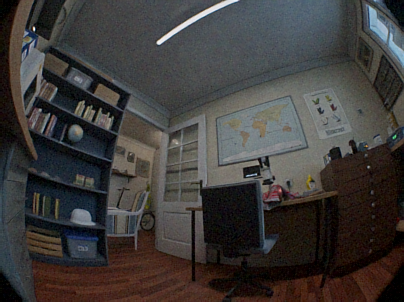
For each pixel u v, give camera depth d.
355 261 0.353
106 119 1.465
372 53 0.523
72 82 1.048
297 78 1.577
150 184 4.054
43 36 0.400
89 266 0.779
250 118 1.820
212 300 0.622
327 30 0.896
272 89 1.763
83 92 1.200
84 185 1.103
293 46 1.307
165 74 1.895
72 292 0.309
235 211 0.809
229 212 0.831
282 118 1.566
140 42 1.366
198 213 1.667
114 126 1.656
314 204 1.035
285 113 1.559
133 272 0.960
